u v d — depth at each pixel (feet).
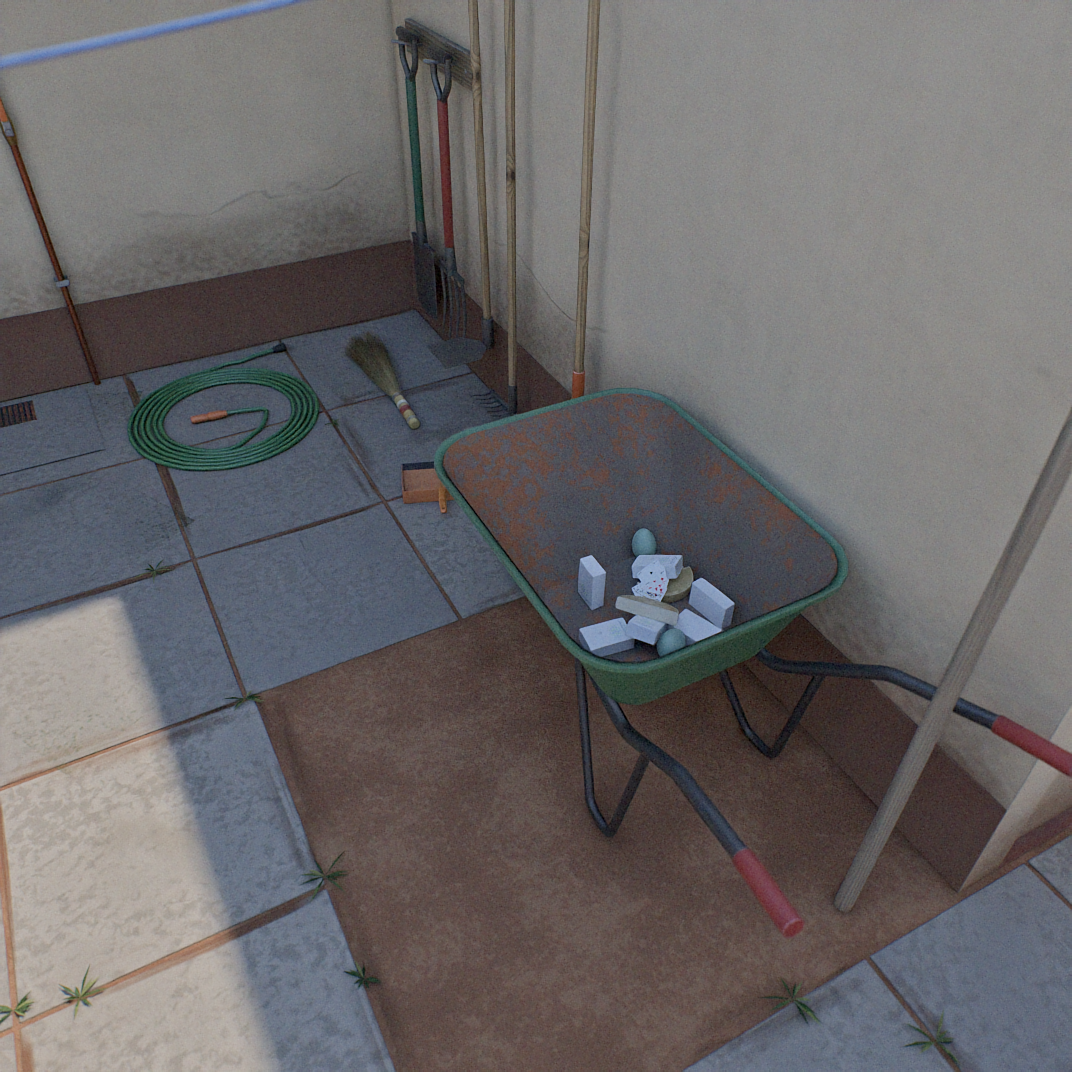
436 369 11.652
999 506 5.100
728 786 7.034
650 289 7.517
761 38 5.625
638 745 5.704
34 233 10.157
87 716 7.494
